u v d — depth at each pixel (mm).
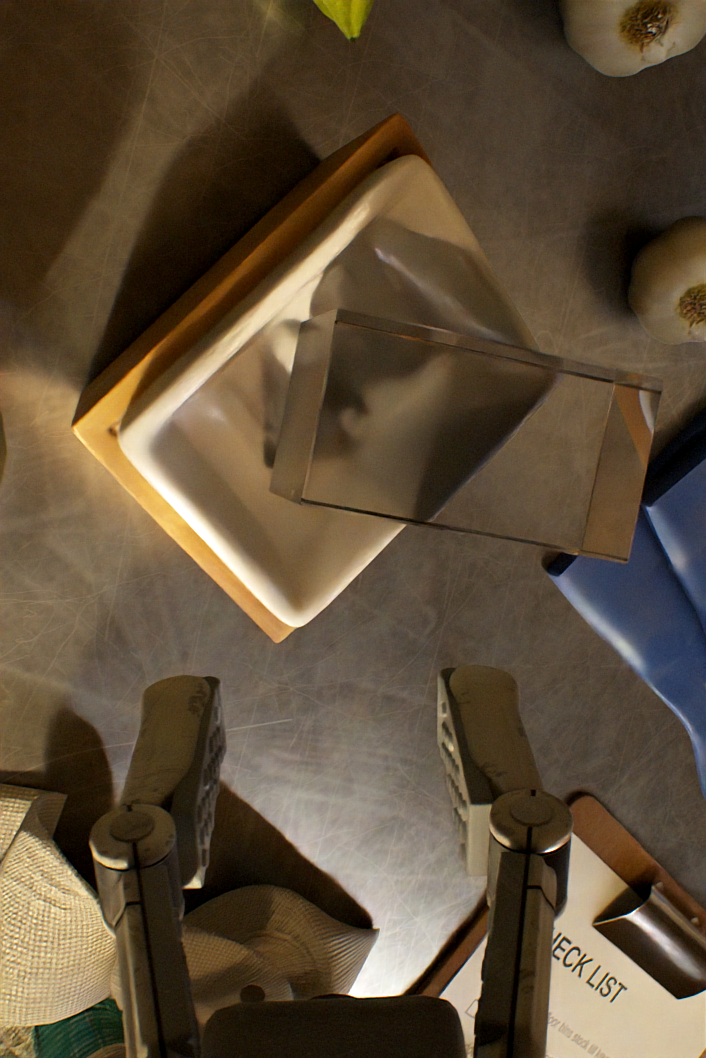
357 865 467
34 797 376
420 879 489
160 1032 142
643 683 527
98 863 171
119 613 375
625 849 553
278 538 364
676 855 583
